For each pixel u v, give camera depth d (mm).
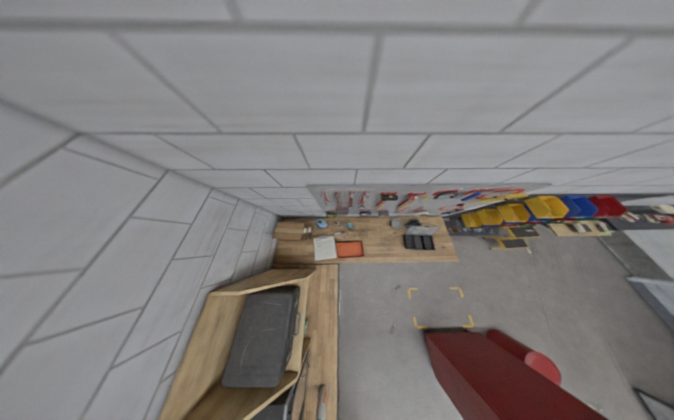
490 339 1655
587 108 314
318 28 195
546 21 188
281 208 1193
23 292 300
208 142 405
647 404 1430
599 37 204
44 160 323
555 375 1281
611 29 199
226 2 170
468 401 1056
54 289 332
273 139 396
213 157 475
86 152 376
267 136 385
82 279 368
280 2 171
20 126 300
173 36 197
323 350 1024
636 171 612
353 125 352
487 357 1281
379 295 1906
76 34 194
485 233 1957
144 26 191
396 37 201
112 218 417
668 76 254
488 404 915
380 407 1425
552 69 241
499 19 186
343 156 479
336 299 1180
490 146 437
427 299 1888
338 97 283
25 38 198
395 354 1619
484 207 1210
